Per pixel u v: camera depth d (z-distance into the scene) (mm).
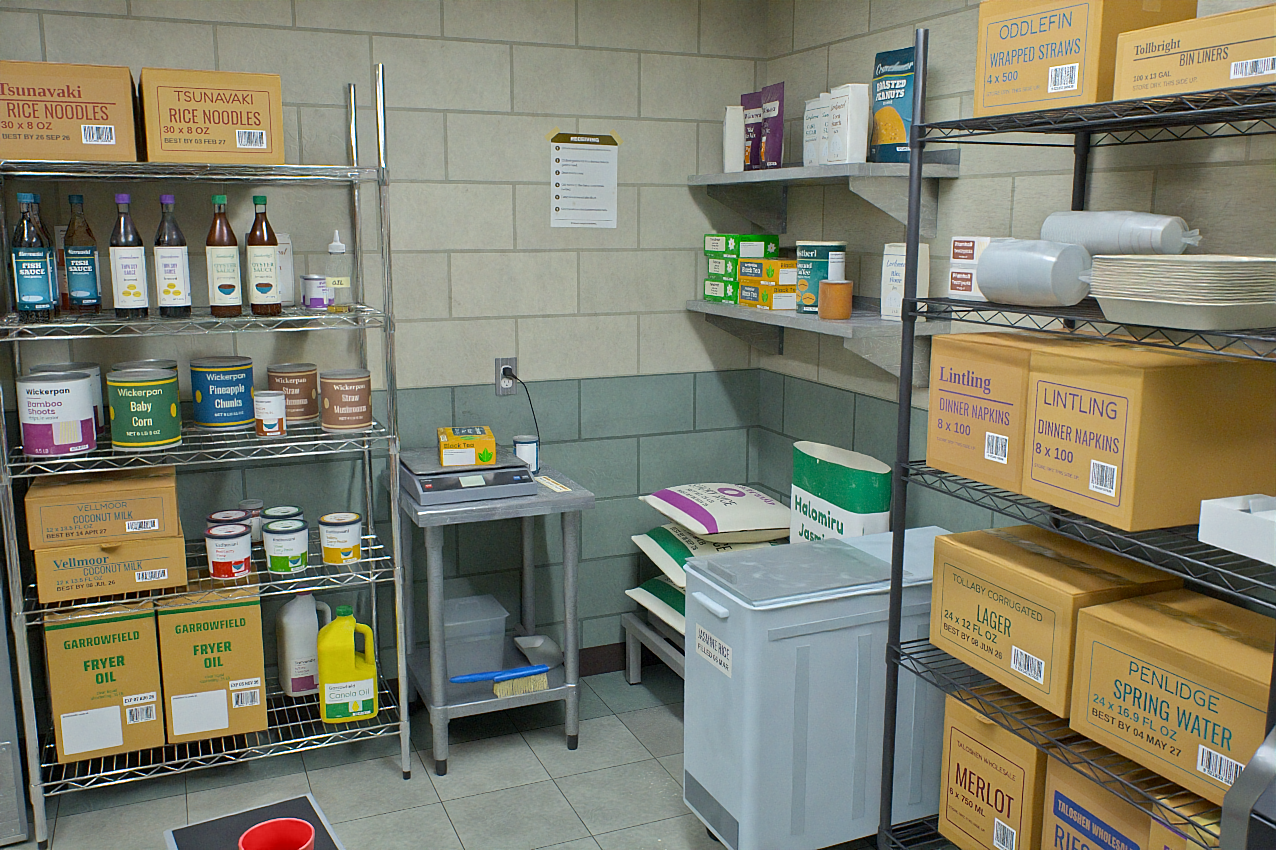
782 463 3655
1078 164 2353
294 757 3123
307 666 3110
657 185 3490
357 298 3154
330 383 2849
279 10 2975
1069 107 1807
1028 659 2096
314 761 3101
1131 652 1850
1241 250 2050
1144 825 1918
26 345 2872
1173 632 1836
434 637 2941
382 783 2982
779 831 2429
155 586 2718
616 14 3344
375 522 3315
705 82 3495
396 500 2857
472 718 3369
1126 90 1821
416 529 3369
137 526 2678
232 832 1827
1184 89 1714
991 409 2081
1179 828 1793
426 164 3197
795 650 2364
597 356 3507
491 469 3027
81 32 2803
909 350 2253
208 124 2567
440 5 3137
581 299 3454
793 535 3217
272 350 3115
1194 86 1697
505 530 3483
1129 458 1779
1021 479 2029
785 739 2393
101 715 2754
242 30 2948
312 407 3016
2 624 2586
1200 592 2186
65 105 2447
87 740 2750
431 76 3161
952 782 2383
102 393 2962
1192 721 1754
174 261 2628
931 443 2244
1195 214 2136
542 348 3430
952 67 2749
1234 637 1814
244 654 2865
